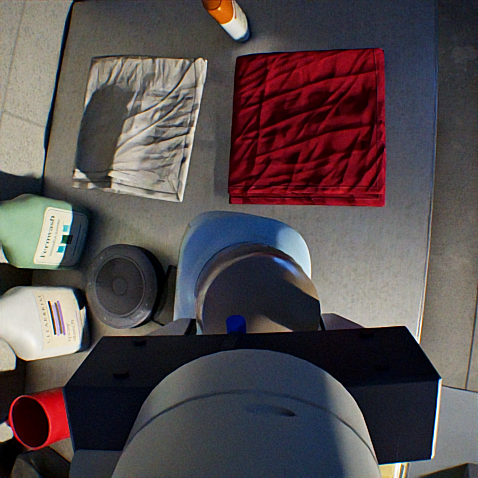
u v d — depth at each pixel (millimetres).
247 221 341
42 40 848
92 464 154
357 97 718
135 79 828
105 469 153
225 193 777
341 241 718
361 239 709
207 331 269
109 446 191
